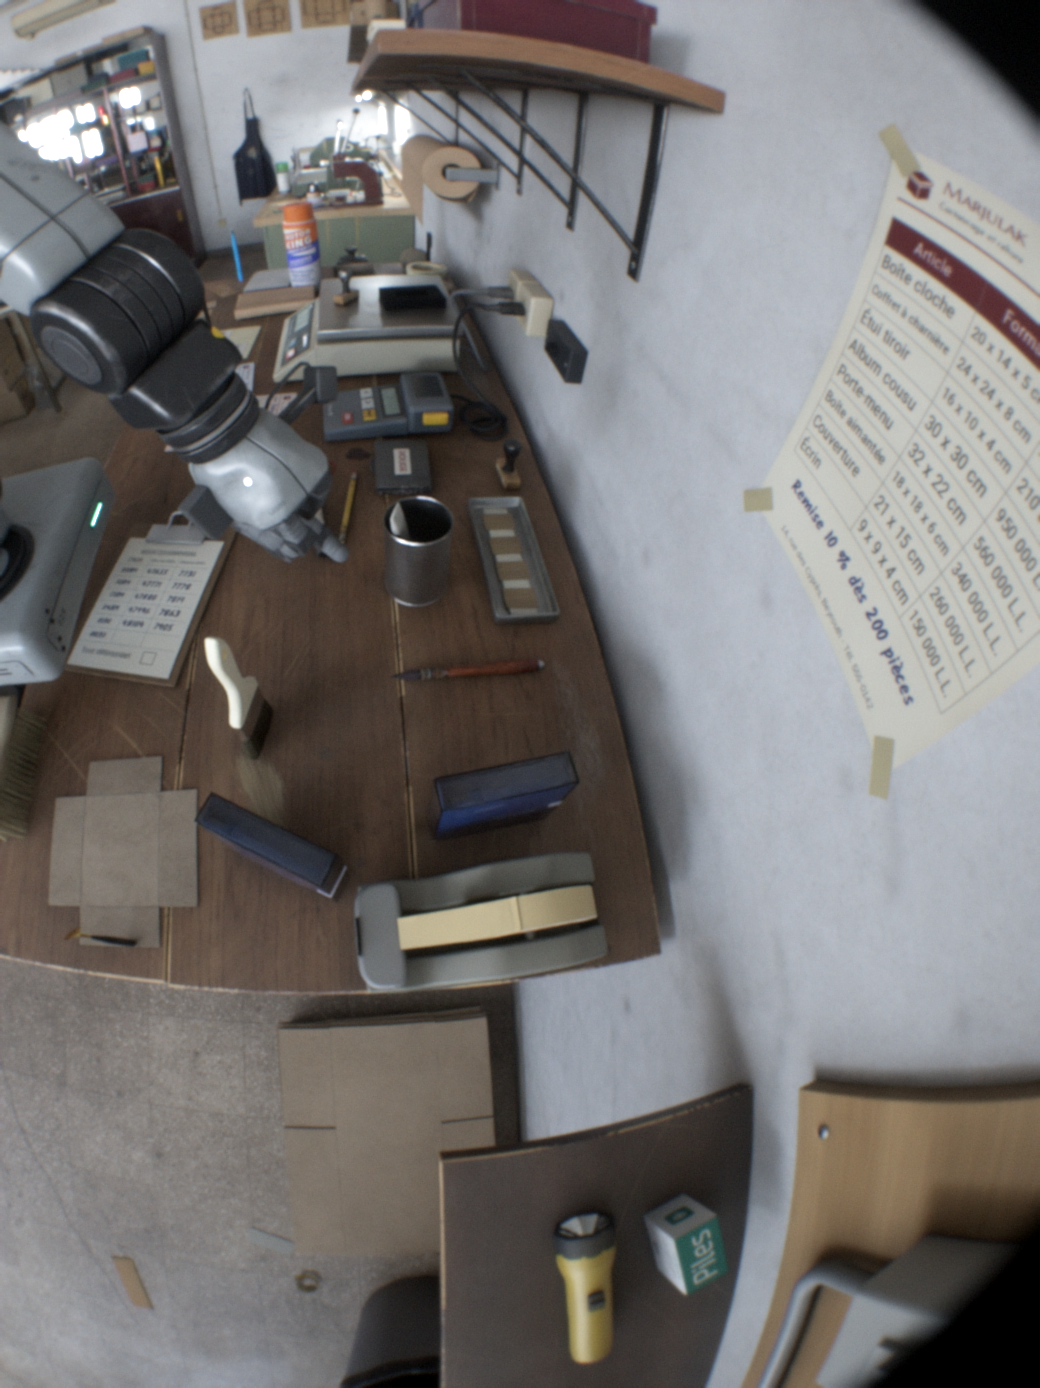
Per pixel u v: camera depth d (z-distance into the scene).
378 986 0.372
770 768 0.313
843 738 0.238
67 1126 0.931
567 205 0.460
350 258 1.186
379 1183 0.832
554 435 0.715
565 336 0.562
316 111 2.671
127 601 0.650
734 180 0.206
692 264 0.299
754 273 0.235
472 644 0.600
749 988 0.303
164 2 1.484
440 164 0.677
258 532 0.365
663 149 0.261
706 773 0.402
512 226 0.693
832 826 0.243
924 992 0.138
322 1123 0.915
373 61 0.216
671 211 0.295
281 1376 0.503
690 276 0.308
